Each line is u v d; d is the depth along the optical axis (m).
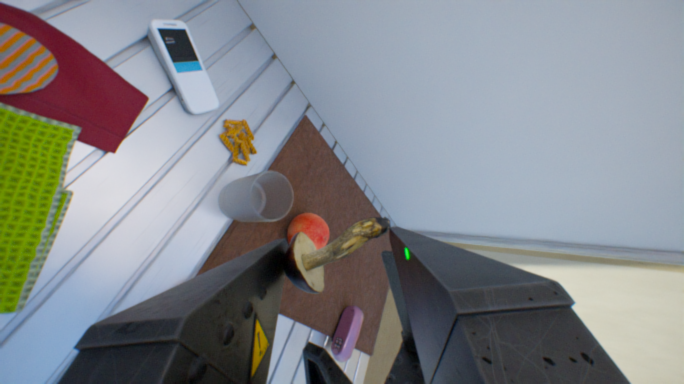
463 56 0.364
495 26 0.322
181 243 0.336
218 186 0.380
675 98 0.314
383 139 0.561
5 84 0.215
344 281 0.615
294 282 0.127
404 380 0.177
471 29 0.334
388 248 0.814
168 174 0.327
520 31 0.317
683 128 0.337
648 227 0.489
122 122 0.290
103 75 0.273
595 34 0.293
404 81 0.429
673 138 0.350
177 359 0.056
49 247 0.242
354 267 0.652
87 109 0.260
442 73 0.395
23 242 0.228
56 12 0.263
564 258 1.221
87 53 0.263
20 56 0.223
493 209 0.617
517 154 0.464
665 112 0.330
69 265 0.261
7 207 0.220
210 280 0.084
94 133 0.270
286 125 0.495
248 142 0.418
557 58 0.325
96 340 0.057
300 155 0.516
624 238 0.536
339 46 0.421
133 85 0.295
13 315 0.225
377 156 0.616
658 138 0.357
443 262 0.075
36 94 0.231
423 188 0.652
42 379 0.236
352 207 0.659
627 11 0.269
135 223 0.297
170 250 0.325
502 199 0.577
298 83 0.520
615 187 0.445
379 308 0.743
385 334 2.314
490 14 0.314
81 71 0.259
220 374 0.071
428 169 0.586
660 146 0.365
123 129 0.291
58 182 0.246
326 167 0.581
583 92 0.345
